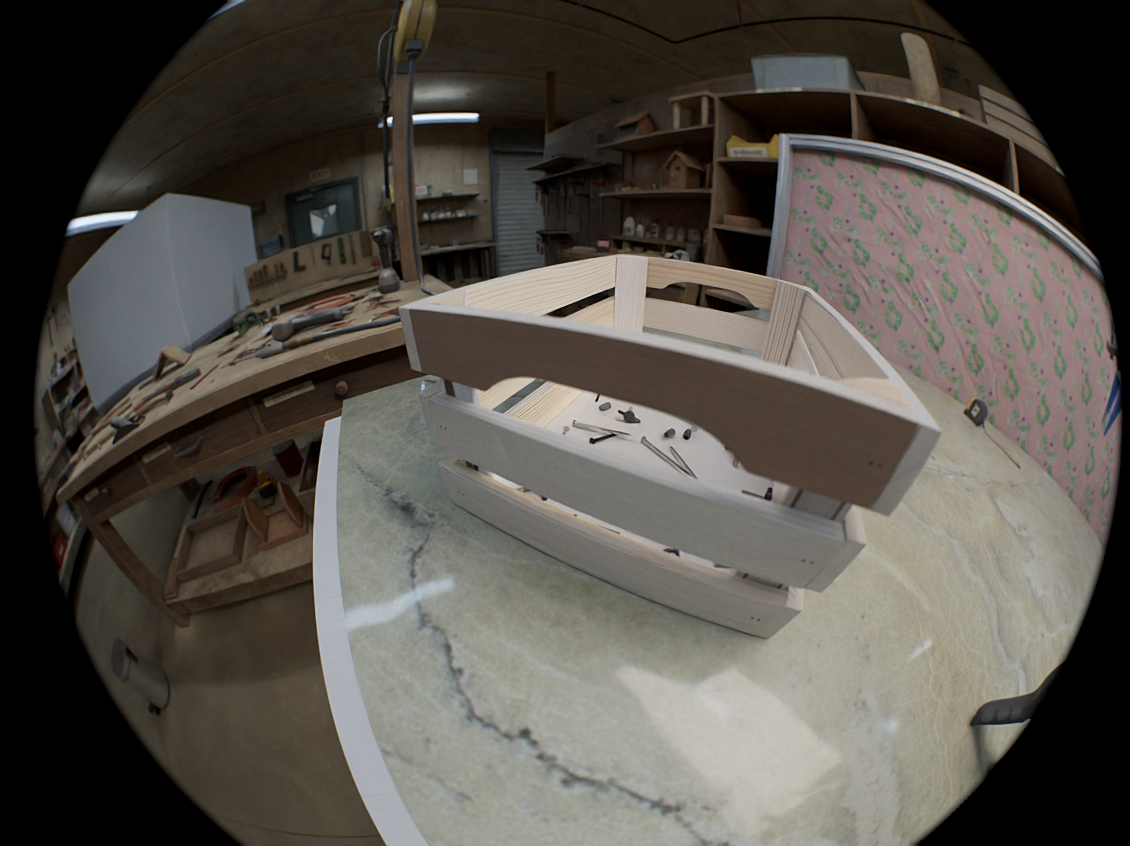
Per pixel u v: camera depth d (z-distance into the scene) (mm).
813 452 108
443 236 4058
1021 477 231
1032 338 223
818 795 64
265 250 2615
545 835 74
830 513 126
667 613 204
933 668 100
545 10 1040
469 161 3636
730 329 448
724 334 456
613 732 135
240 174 1824
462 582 223
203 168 1217
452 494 283
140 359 688
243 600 728
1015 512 179
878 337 709
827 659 150
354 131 2521
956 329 467
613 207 2195
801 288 337
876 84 443
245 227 1582
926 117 277
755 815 69
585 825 81
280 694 498
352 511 272
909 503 261
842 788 60
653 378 129
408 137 745
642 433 385
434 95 2291
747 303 1194
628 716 143
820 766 83
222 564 662
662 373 126
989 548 163
